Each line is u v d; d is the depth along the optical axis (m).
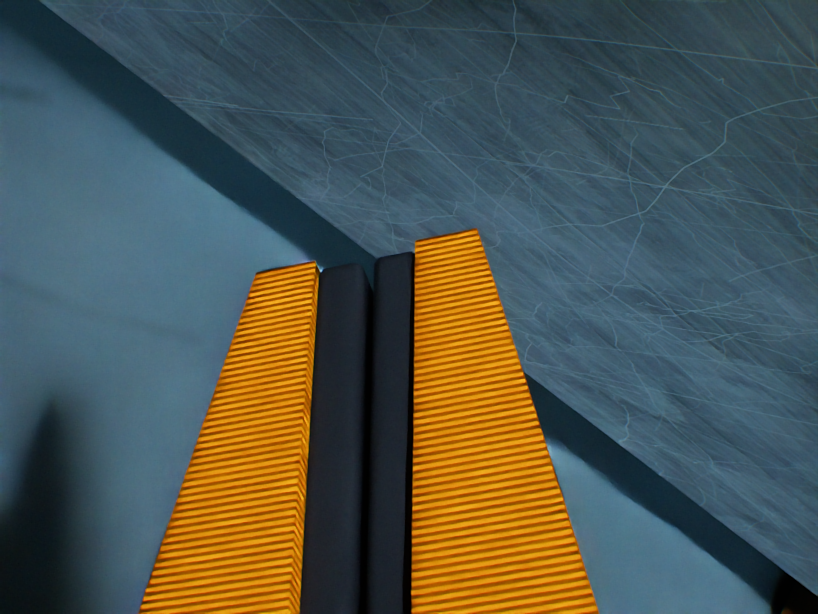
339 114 0.399
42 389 0.545
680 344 0.427
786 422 0.440
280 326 0.069
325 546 0.060
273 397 0.066
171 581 0.060
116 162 0.554
